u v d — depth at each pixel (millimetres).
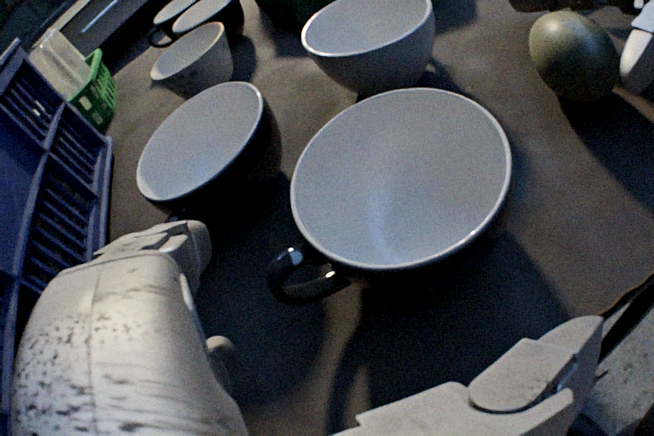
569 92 208
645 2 141
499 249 205
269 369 218
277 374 214
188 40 372
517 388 67
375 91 270
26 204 247
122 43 1300
